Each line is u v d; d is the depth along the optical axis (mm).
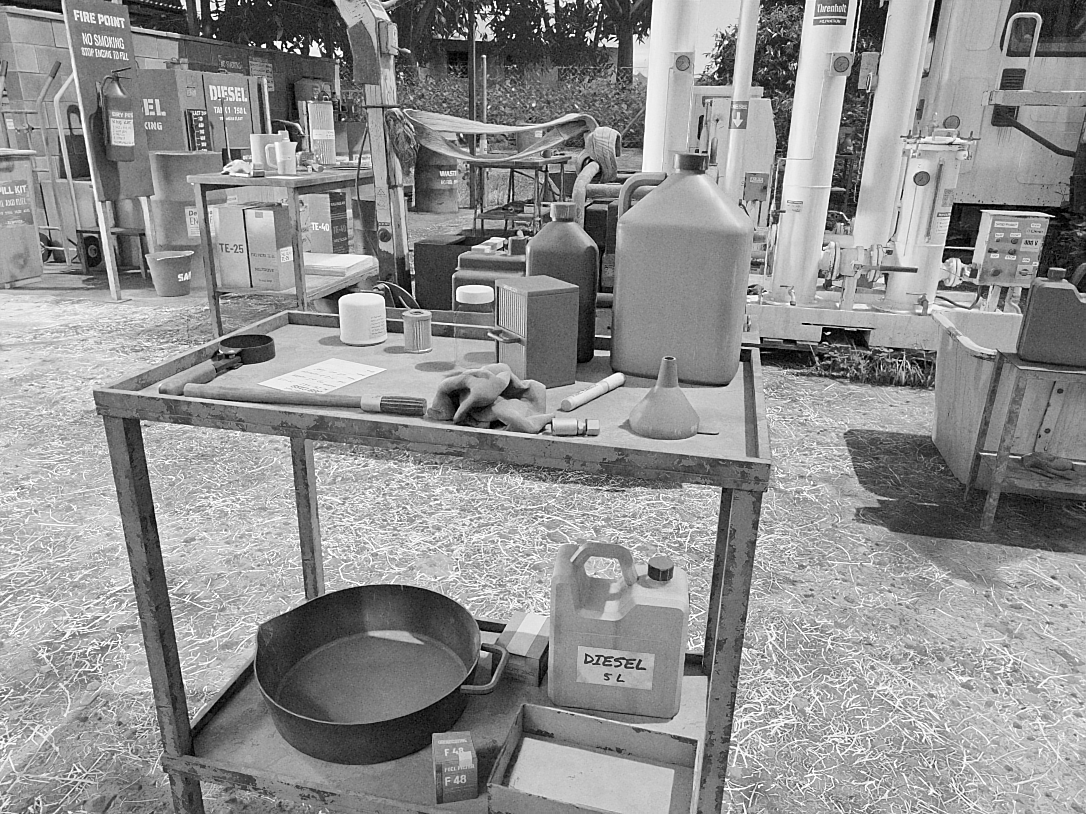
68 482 2573
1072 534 2390
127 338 4214
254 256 4084
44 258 6176
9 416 3112
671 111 3890
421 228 8602
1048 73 5683
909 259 3878
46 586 2011
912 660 1804
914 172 3778
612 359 1157
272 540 2252
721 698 924
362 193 8862
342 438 918
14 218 5243
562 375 1092
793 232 3954
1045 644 1874
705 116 7141
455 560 2172
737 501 837
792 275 4018
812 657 1809
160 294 5161
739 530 847
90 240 5996
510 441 870
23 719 1571
